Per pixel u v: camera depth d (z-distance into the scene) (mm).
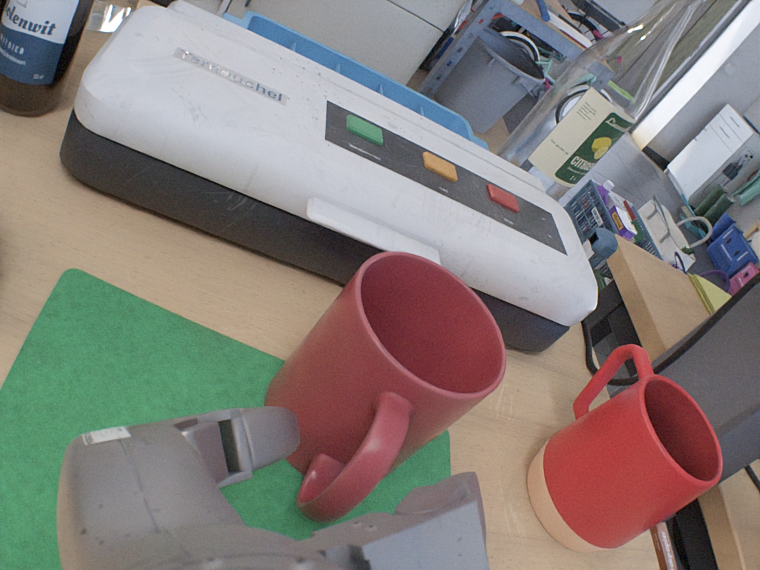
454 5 1608
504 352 287
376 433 232
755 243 401
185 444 134
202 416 204
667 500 317
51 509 213
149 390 279
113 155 319
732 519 492
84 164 321
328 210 348
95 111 298
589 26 4103
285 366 304
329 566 73
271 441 220
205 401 294
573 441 359
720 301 847
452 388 311
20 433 226
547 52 4193
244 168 332
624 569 375
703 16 6063
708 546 531
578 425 368
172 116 310
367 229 357
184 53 345
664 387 370
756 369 414
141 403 272
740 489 536
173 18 367
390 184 375
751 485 554
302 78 405
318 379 270
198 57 352
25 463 219
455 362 315
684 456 370
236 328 339
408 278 309
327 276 401
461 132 631
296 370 287
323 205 349
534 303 426
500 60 1735
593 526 339
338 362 260
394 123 436
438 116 631
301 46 565
